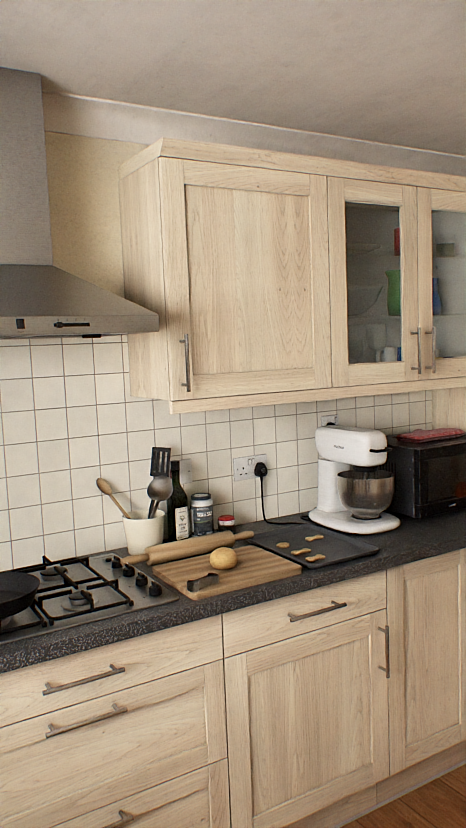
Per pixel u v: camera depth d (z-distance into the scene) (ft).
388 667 7.002
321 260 7.391
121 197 7.225
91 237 7.166
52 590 6.236
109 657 5.551
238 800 6.317
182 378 6.624
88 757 5.545
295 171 7.140
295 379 7.323
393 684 7.259
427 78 6.618
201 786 6.097
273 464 8.542
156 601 5.866
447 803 7.594
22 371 6.872
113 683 5.585
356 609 6.911
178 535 7.512
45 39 5.477
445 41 5.804
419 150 9.078
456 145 8.985
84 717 5.476
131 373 7.414
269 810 6.527
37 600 6.000
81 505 7.288
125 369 7.439
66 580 6.168
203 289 6.704
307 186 7.229
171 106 7.114
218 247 6.758
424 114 7.685
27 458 6.958
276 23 5.357
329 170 7.340
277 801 6.589
